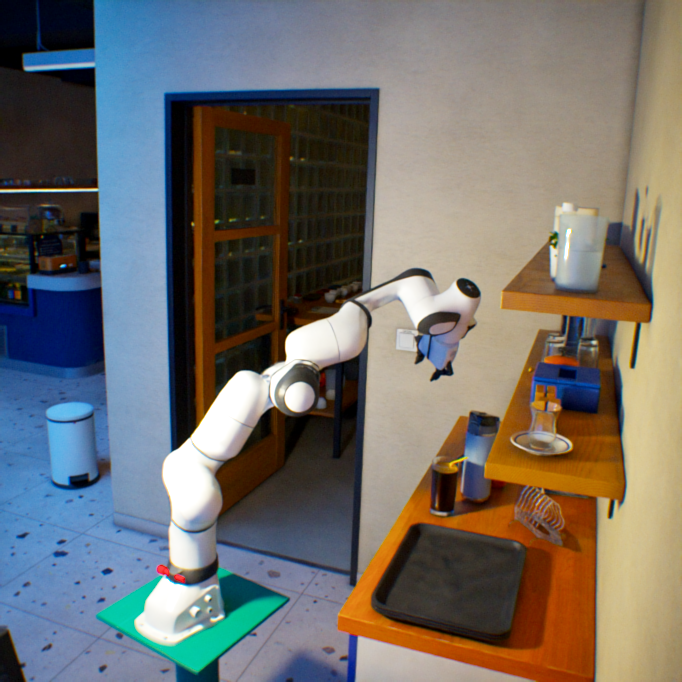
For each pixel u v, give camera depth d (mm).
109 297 3091
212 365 3256
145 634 1509
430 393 2631
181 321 3045
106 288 3087
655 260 1069
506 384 2516
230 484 3559
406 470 2734
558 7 2190
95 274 5744
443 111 2395
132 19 2761
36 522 3341
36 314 5703
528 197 2353
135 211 2945
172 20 2697
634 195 1758
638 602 777
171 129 2798
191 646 1483
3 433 4474
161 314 3005
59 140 8236
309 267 5201
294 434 4693
